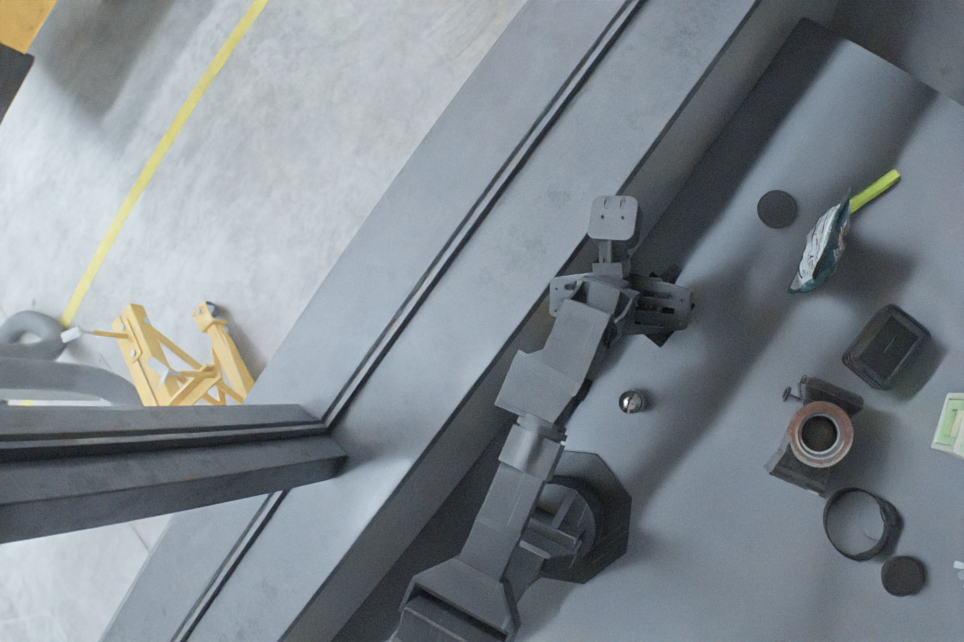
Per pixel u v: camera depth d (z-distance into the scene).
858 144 0.811
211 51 2.360
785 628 0.757
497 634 0.481
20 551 2.436
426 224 0.718
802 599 0.756
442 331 0.692
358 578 0.940
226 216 2.182
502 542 0.487
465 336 0.681
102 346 2.351
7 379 1.679
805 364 0.802
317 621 0.915
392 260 0.727
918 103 0.783
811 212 0.825
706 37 0.629
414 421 0.689
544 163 0.676
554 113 0.668
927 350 0.744
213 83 2.322
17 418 0.386
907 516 0.723
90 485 0.387
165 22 2.518
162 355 1.632
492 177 0.683
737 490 0.811
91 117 2.618
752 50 0.824
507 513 0.492
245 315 2.084
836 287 0.800
